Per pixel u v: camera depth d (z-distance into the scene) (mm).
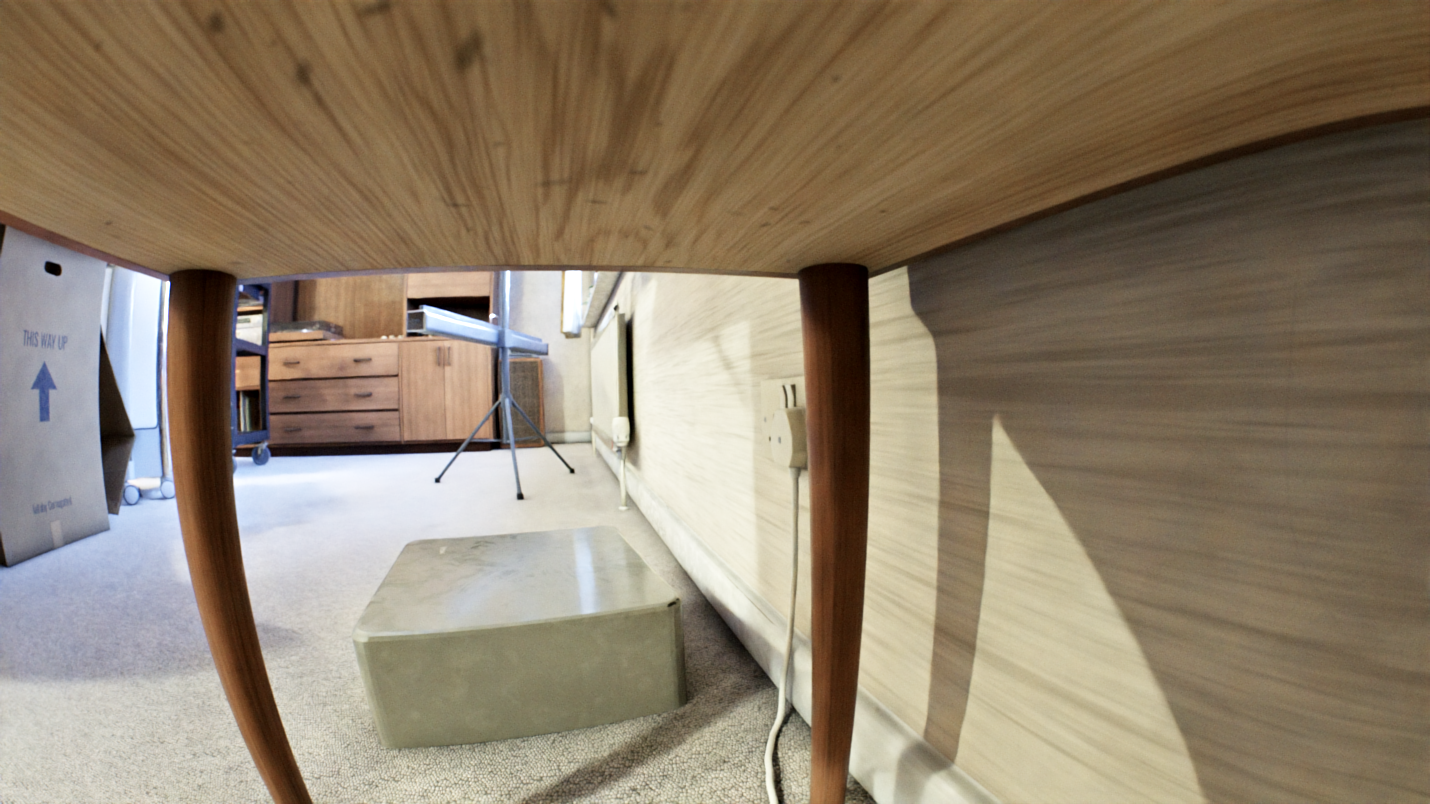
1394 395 66
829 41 88
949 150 134
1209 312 141
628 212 188
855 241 233
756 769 384
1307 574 97
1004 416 250
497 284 3354
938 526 302
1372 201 64
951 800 248
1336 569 85
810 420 290
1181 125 95
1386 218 59
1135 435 176
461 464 2460
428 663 386
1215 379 140
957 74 95
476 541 681
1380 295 69
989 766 240
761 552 593
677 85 104
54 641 231
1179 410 156
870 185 165
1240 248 125
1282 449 113
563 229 203
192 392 174
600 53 90
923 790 273
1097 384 195
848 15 79
